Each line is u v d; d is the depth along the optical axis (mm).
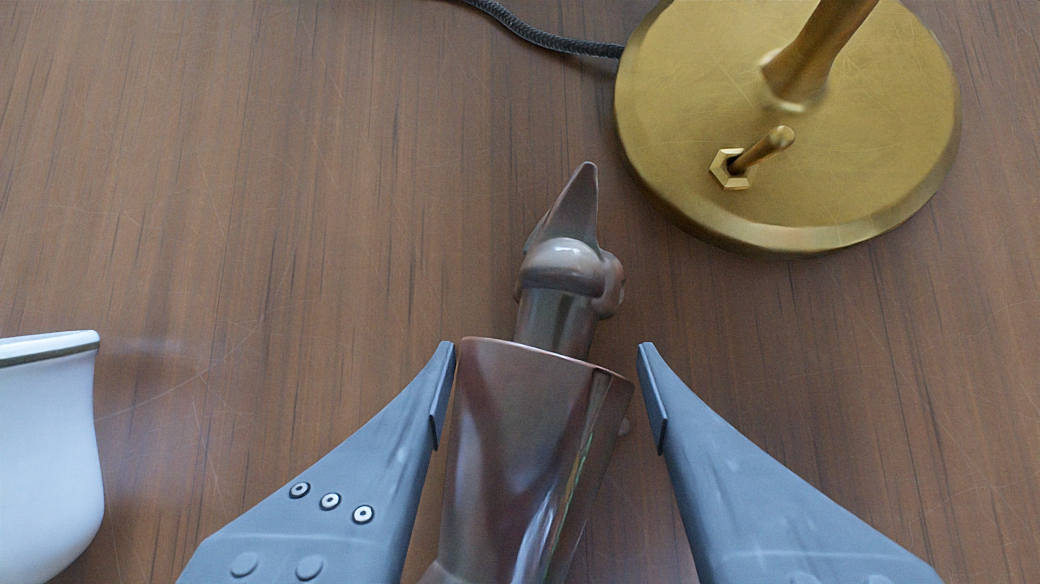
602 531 179
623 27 231
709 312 195
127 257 224
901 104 188
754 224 183
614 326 197
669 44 204
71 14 263
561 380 137
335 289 211
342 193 223
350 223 219
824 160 185
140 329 215
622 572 175
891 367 185
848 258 196
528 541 134
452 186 219
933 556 168
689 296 198
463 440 145
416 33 241
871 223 180
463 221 214
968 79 210
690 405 125
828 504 97
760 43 199
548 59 231
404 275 210
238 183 229
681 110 195
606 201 211
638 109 198
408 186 221
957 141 187
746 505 97
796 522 94
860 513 174
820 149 186
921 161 182
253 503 192
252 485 194
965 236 194
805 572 85
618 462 185
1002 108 206
